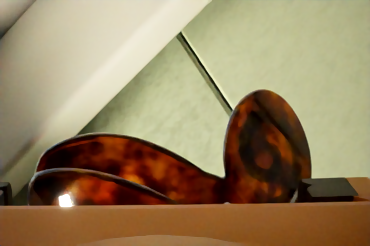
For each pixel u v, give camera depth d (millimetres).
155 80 436
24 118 440
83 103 428
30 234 126
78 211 136
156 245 81
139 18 415
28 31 462
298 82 384
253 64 403
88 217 133
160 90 432
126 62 421
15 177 443
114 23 424
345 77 371
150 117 430
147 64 443
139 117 434
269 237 125
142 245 82
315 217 133
